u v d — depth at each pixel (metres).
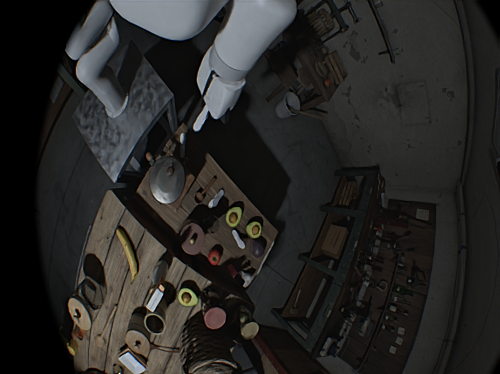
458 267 0.814
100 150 0.256
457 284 0.743
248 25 0.104
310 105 1.537
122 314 0.252
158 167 0.287
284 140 1.781
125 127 0.330
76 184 0.350
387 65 1.061
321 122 2.237
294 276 2.040
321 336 1.196
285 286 1.939
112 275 0.247
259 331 1.489
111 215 0.260
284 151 1.792
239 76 0.184
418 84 0.941
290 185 1.885
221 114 0.260
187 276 0.455
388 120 1.509
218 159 1.293
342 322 1.448
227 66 0.158
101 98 0.170
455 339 0.479
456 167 1.059
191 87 1.034
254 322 0.513
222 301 0.549
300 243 2.070
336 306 1.296
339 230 2.012
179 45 0.857
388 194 2.182
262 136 1.582
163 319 0.299
